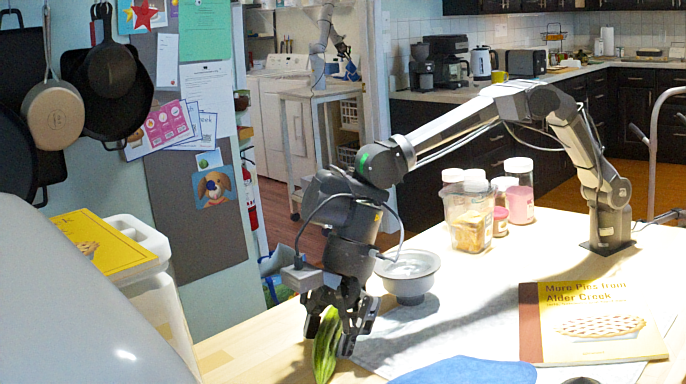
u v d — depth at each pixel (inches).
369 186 28.78
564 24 216.45
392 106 132.33
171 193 64.28
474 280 36.90
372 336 29.51
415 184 132.03
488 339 29.48
